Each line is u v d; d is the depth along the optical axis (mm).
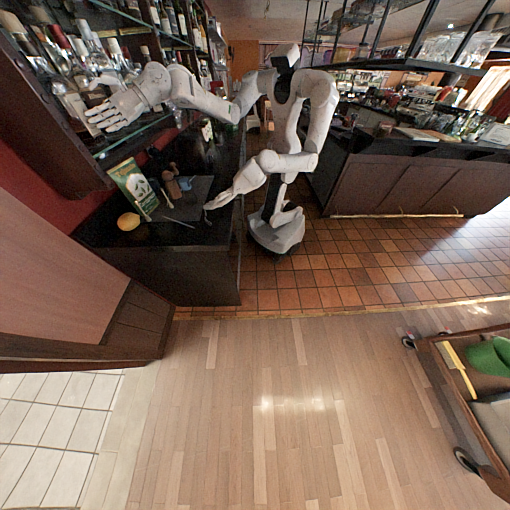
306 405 899
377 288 1409
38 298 426
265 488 677
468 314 1221
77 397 887
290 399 920
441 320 1201
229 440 798
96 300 619
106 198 680
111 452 739
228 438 804
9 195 366
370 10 1139
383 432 800
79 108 385
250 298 1358
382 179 1551
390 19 2439
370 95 3732
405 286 1416
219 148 1307
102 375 974
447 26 2388
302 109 2714
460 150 1304
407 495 634
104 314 652
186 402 905
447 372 775
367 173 1497
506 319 1172
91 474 676
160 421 841
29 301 403
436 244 1767
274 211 1219
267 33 3897
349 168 1454
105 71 471
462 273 1497
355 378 981
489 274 1478
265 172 632
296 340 1141
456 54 737
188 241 603
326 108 584
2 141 346
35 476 654
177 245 590
